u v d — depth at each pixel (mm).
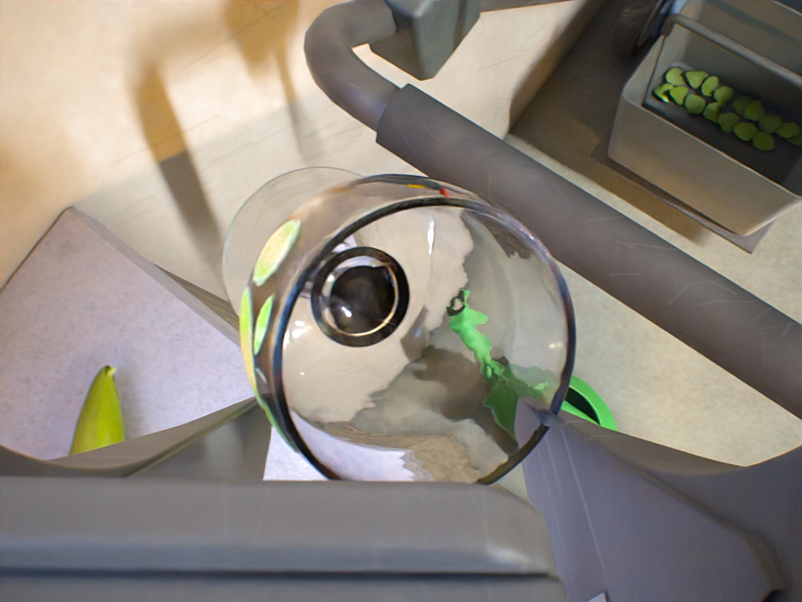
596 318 1204
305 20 546
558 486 117
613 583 92
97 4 376
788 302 1161
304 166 694
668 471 76
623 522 87
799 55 1012
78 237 439
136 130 460
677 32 1054
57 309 430
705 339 236
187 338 413
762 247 1187
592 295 1213
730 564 61
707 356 242
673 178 1081
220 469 111
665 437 1145
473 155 257
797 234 1183
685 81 1176
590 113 1287
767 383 232
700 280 236
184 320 415
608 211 248
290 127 626
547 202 249
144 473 80
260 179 637
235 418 119
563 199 248
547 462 124
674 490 74
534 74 1215
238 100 536
